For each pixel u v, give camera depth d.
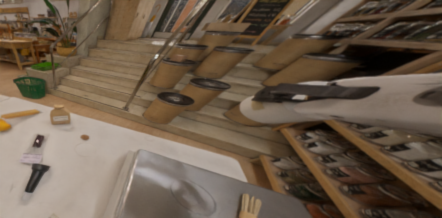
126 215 0.231
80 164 0.440
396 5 1.074
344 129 0.859
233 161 0.472
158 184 0.280
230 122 1.433
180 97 1.389
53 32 2.160
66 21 4.825
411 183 0.567
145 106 1.853
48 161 0.446
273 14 2.173
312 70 1.176
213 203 0.252
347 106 0.107
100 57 2.496
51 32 2.143
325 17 2.233
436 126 0.079
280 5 2.103
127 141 0.538
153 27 3.677
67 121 0.600
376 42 0.997
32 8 5.158
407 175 0.585
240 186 0.282
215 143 1.425
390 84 0.095
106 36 2.605
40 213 0.321
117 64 2.139
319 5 2.310
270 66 1.457
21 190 0.364
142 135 0.572
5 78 3.096
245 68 1.601
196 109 1.489
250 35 2.376
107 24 2.358
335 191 0.726
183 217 0.232
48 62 2.485
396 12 1.081
